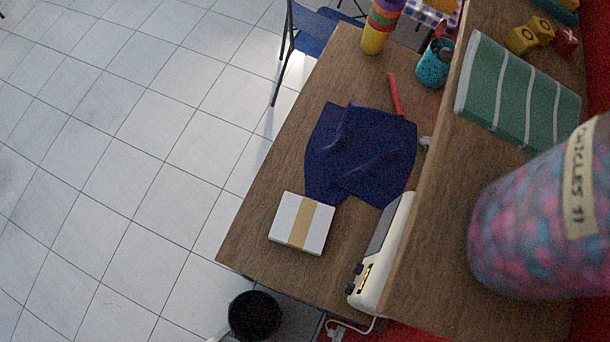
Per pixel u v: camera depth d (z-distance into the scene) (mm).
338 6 2150
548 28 353
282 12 2090
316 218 763
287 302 1539
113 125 1697
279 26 2046
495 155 308
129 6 1973
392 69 973
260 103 1850
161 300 1460
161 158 1676
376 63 972
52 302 1364
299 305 1541
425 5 1264
